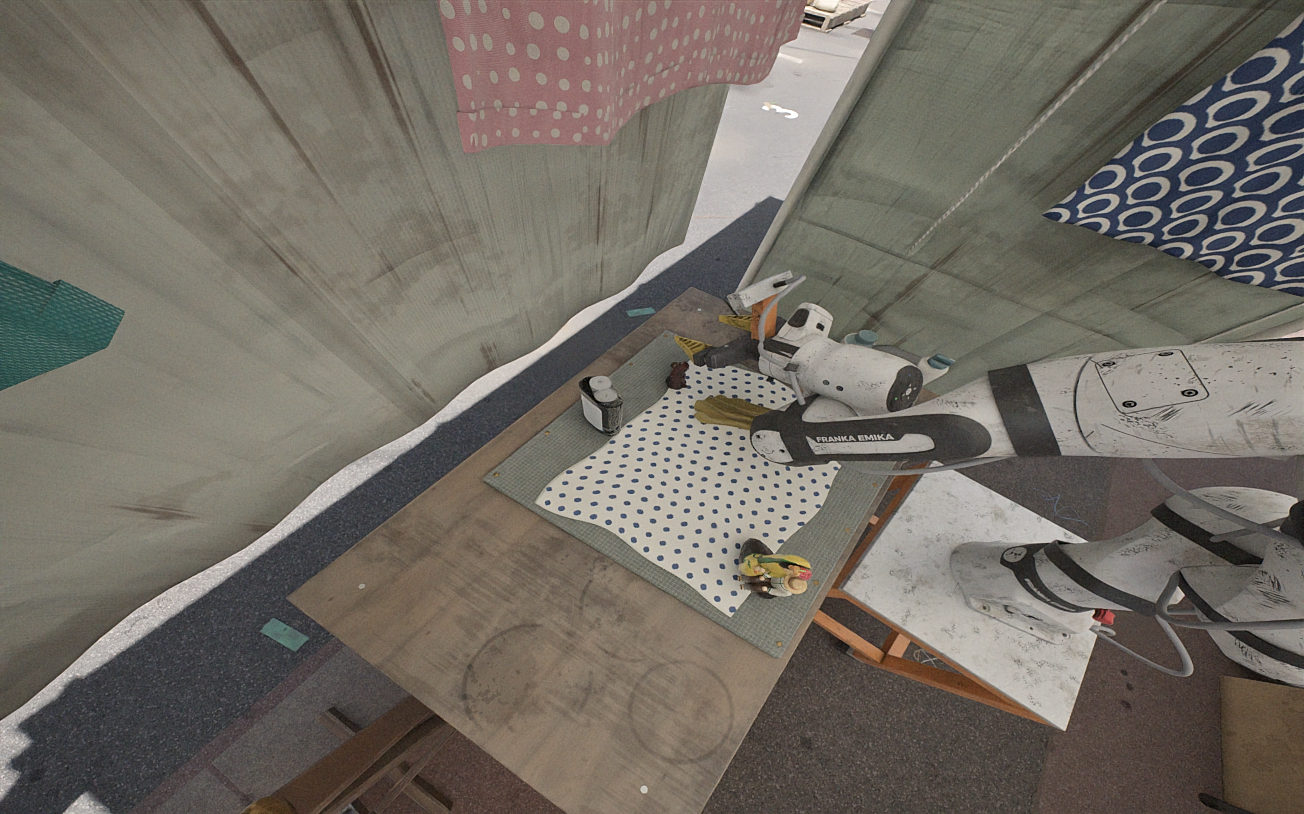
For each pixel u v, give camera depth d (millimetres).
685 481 631
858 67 575
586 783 446
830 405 519
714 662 517
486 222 457
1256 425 246
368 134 320
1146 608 515
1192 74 441
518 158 432
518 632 516
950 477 838
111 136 221
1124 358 299
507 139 250
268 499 513
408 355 522
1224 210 442
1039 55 481
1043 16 457
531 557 565
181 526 434
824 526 613
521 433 664
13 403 276
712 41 312
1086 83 481
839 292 883
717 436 678
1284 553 364
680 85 325
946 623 688
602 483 618
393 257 416
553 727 469
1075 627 639
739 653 525
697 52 310
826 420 465
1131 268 600
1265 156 396
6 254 226
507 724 467
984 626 691
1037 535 787
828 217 765
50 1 185
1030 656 672
